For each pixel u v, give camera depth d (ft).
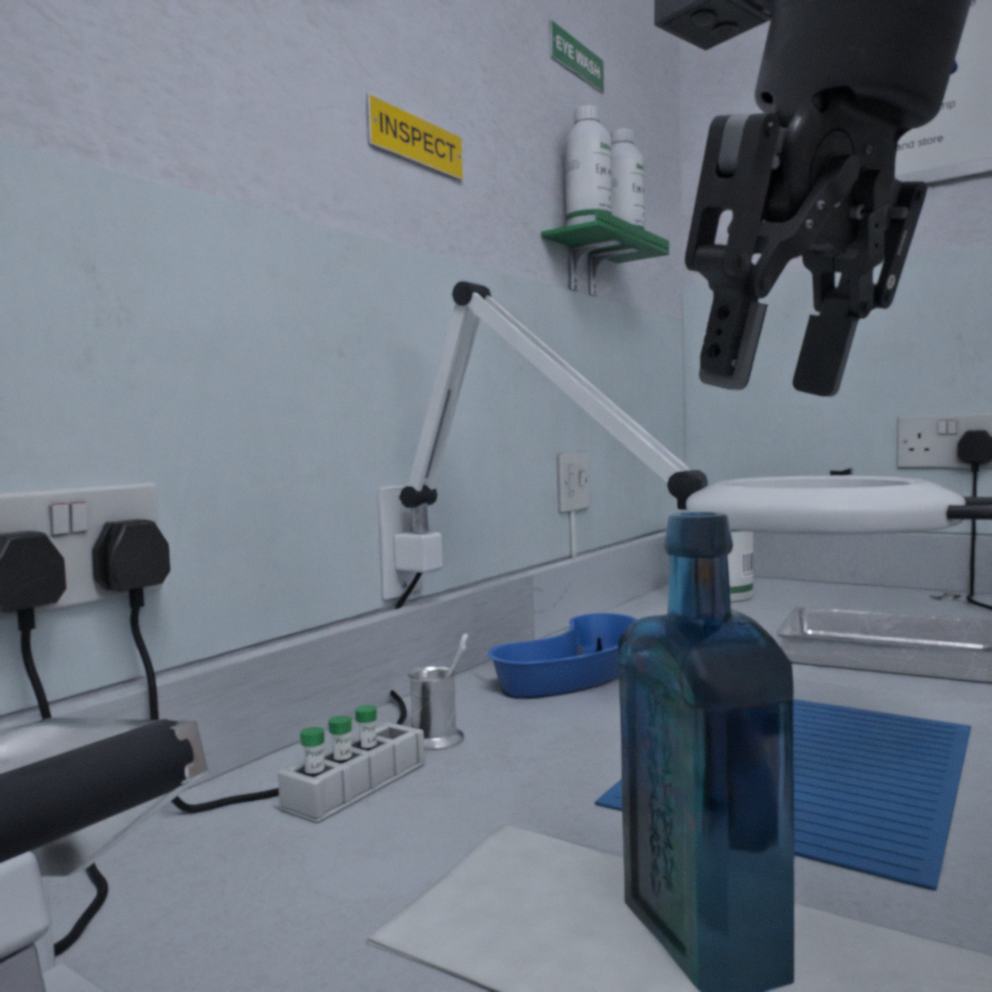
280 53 2.431
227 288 2.283
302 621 2.535
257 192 2.371
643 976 1.309
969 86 4.081
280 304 2.439
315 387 2.560
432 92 3.018
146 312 2.082
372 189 2.766
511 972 1.324
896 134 1.170
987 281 4.123
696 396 5.046
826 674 2.897
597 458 4.143
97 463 1.983
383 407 2.820
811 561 4.636
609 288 4.233
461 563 3.209
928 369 4.307
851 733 2.310
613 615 3.343
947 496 1.833
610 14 4.182
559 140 3.784
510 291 3.457
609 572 4.058
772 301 4.737
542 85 3.652
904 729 2.328
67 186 1.910
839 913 1.477
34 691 1.776
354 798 1.987
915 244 4.300
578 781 2.072
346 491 2.681
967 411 4.220
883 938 1.389
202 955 1.413
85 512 1.922
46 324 1.877
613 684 2.859
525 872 1.631
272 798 2.029
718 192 1.037
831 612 3.401
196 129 2.200
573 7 3.867
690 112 4.929
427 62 2.991
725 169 1.034
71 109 1.922
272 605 2.436
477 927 1.451
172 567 2.158
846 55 1.013
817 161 1.076
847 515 1.746
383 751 2.074
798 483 2.266
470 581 3.261
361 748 2.144
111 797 0.741
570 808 1.924
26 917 0.918
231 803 1.997
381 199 2.803
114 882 1.660
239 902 1.573
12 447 1.821
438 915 1.489
